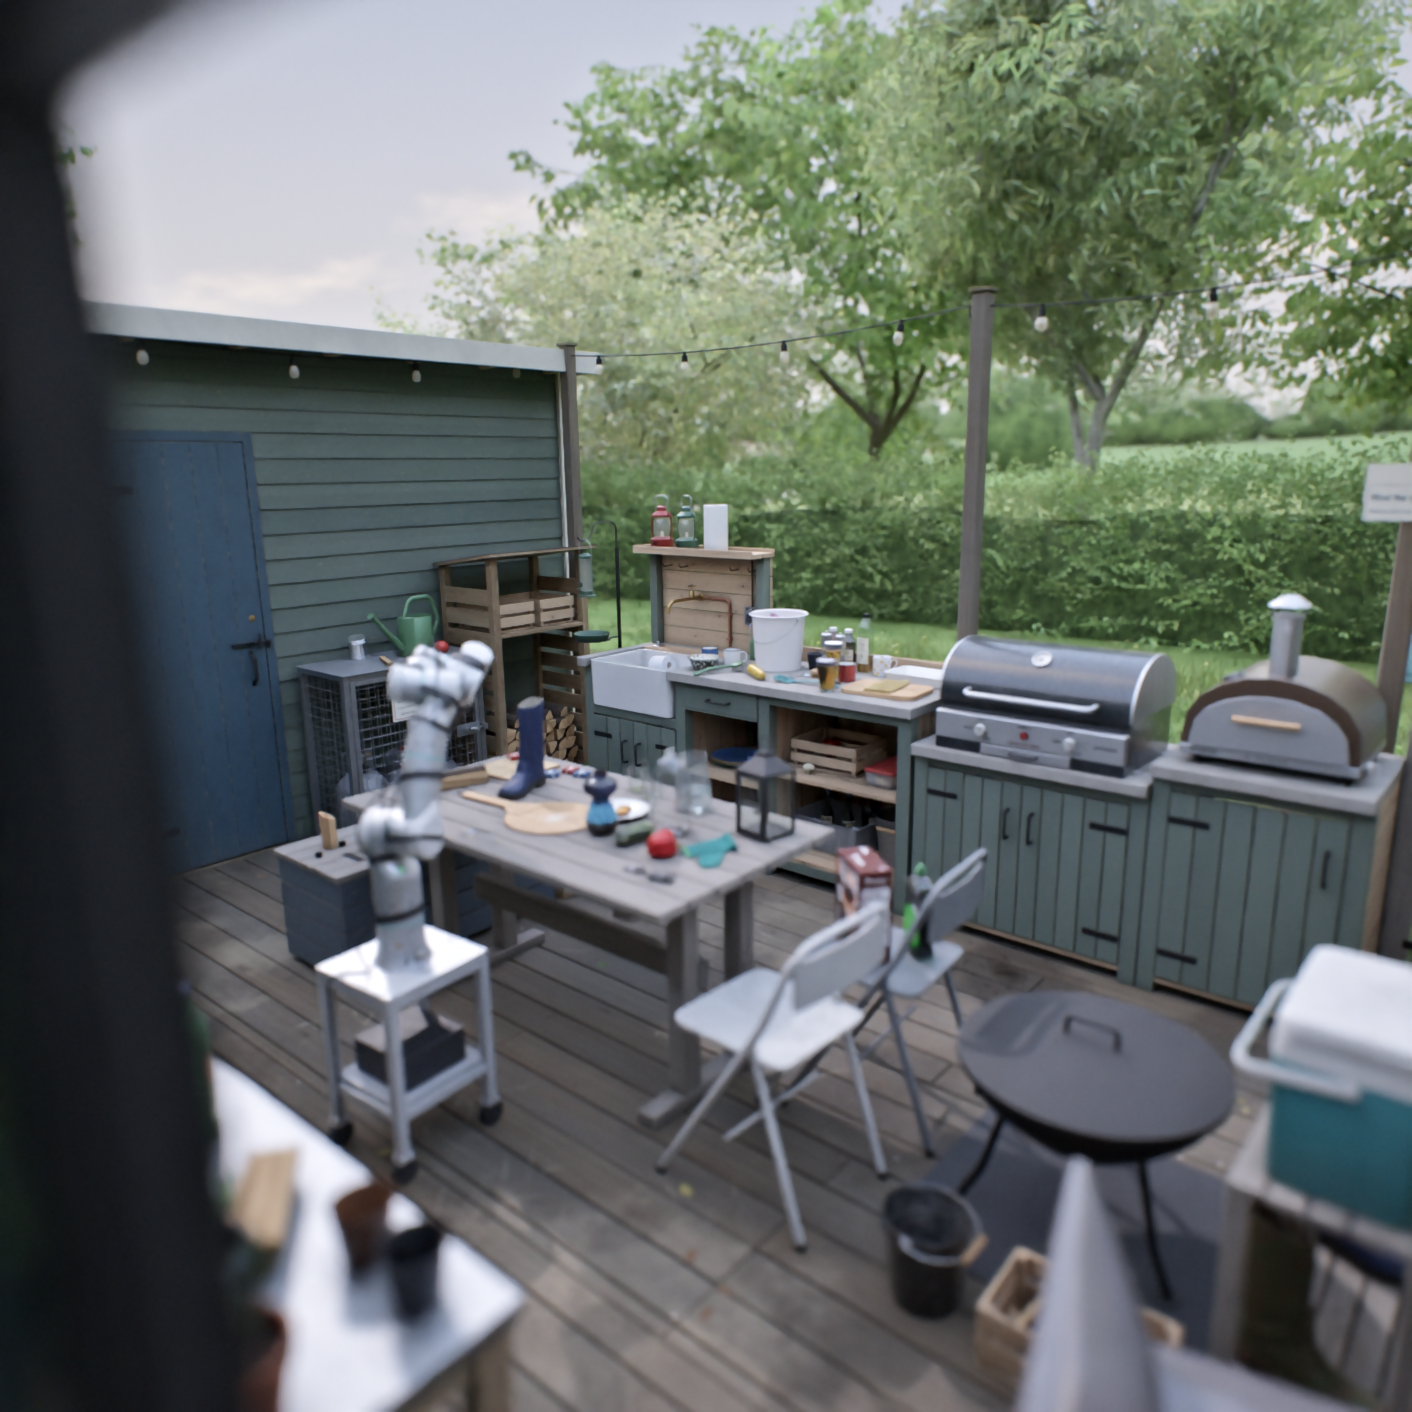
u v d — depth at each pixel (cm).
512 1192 269.0
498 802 344.1
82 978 42.2
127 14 32.9
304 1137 165.7
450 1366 125.5
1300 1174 190.4
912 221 1512.5
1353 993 194.2
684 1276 240.5
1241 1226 194.2
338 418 513.5
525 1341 223.6
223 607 482.4
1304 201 1342.0
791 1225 247.5
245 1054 334.9
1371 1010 188.2
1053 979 375.4
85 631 40.7
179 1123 54.2
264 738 506.4
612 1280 240.5
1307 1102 186.9
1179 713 891.9
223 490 475.2
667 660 531.5
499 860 299.8
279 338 460.5
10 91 39.4
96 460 47.0
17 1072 41.0
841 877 299.7
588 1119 298.4
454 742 586.1
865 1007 357.2
